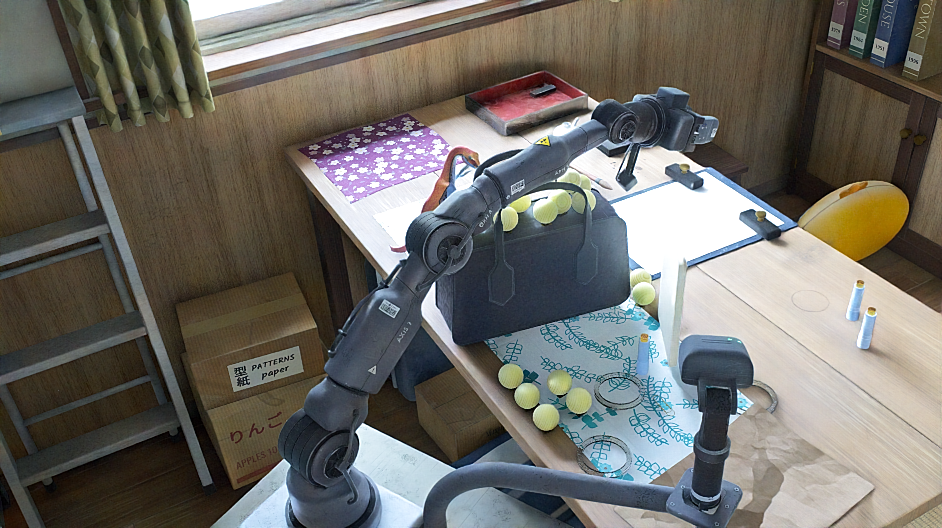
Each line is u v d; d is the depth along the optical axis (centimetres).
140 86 194.6
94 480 231.1
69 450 205.2
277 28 213.6
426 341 231.6
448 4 223.6
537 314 154.8
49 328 213.6
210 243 223.0
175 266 221.5
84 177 195.0
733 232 176.3
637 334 154.0
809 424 135.3
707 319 156.3
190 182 212.4
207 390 211.4
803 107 299.6
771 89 294.0
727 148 298.0
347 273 234.8
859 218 259.7
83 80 188.8
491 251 144.5
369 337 112.0
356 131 221.6
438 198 173.9
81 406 228.4
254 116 211.8
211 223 220.4
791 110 304.0
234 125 210.6
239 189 219.4
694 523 87.5
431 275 114.4
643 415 138.7
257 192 222.2
